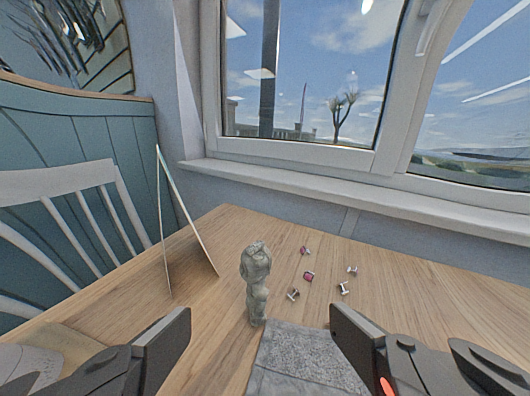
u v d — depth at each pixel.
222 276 0.219
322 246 0.291
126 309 0.152
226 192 0.539
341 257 0.263
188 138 0.565
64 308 0.140
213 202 0.596
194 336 0.140
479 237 0.237
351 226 0.369
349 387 0.100
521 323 0.149
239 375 0.112
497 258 0.234
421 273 0.218
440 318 0.149
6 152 0.275
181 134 0.540
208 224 0.342
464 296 0.172
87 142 0.394
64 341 0.110
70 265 0.398
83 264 0.433
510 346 0.130
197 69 0.509
